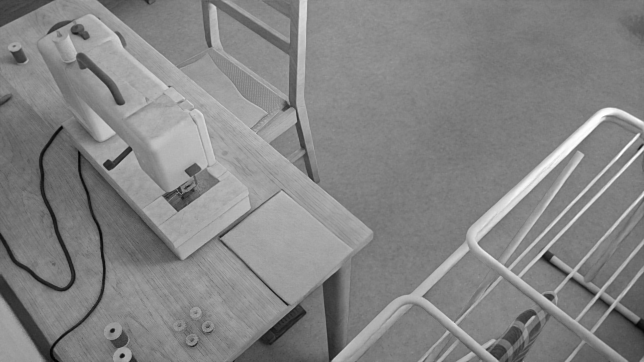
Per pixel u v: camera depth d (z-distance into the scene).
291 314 1.791
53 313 1.049
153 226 1.094
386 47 2.555
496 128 2.264
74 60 1.014
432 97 2.370
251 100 1.749
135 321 1.035
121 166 1.146
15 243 1.138
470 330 1.790
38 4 2.395
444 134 2.253
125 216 1.167
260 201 1.179
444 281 1.889
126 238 1.137
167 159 0.937
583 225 1.997
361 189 2.112
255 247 1.114
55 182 1.223
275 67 2.500
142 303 1.055
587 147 2.196
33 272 1.092
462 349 1.756
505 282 1.881
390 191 2.103
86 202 1.190
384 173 2.152
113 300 1.061
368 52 2.539
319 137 2.263
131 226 1.153
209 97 1.355
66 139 1.292
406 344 1.770
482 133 2.251
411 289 1.876
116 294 1.067
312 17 2.689
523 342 0.826
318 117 2.324
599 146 2.197
